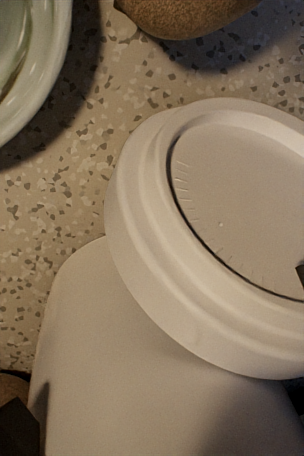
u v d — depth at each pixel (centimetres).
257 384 13.4
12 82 15.6
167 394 12.3
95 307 16.0
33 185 18.9
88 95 17.5
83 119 17.9
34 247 20.2
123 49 16.9
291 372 13.2
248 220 14.0
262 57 17.7
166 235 12.9
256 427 11.8
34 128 17.8
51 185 19.0
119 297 16.1
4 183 18.7
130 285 13.4
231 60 17.6
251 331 12.3
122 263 13.5
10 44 15.3
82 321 15.7
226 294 12.3
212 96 18.2
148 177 13.6
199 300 12.3
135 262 12.9
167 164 14.2
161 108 18.2
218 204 14.0
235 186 14.7
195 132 15.5
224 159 15.2
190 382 12.6
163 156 13.7
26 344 22.6
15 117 15.2
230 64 17.7
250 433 11.5
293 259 13.8
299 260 13.9
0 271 20.5
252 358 12.5
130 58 17.1
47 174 18.8
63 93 17.4
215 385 12.7
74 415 12.5
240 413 12.0
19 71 15.4
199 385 12.6
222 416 11.8
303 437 12.7
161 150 13.8
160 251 12.7
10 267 20.5
